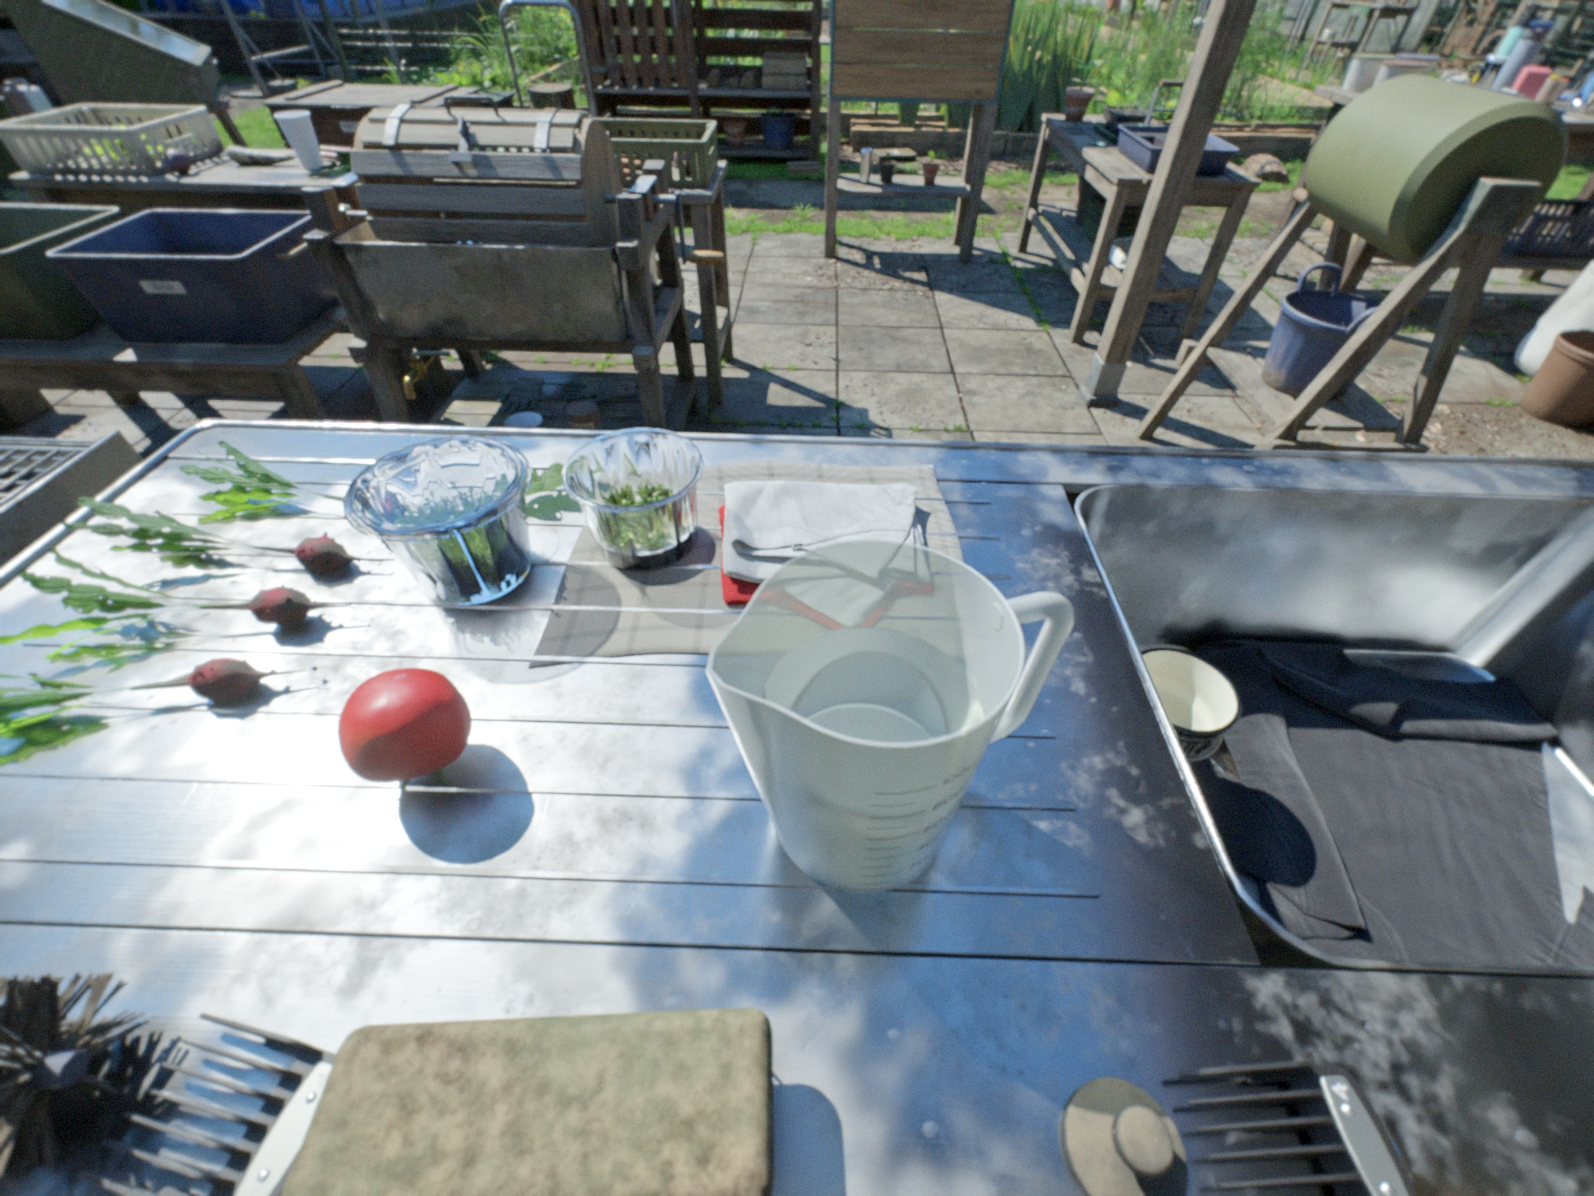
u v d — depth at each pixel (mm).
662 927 326
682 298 2052
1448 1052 293
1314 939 508
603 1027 257
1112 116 3103
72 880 338
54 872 340
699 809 370
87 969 307
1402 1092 282
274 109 3067
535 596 487
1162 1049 292
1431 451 2296
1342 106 2995
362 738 331
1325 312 1896
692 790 379
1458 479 610
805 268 3464
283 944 316
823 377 2610
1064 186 4721
